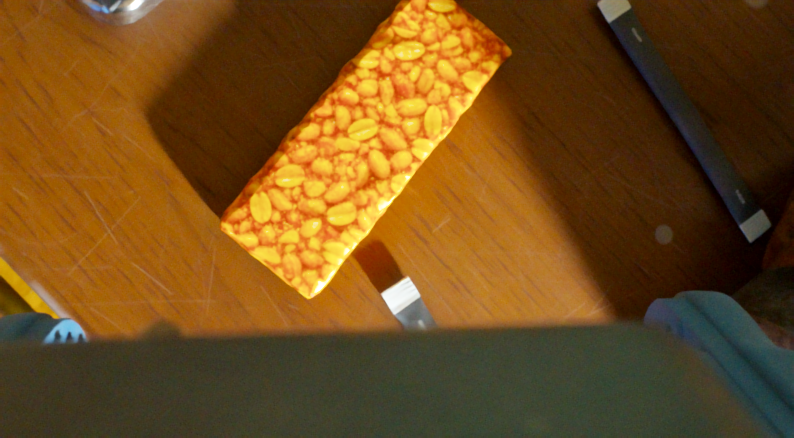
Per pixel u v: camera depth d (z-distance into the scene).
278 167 0.310
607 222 0.345
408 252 0.330
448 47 0.325
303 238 0.309
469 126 0.339
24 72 0.312
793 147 0.362
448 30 0.326
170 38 0.322
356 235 0.313
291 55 0.330
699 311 0.119
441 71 0.324
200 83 0.323
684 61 0.357
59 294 0.307
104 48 0.318
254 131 0.324
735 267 0.352
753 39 0.363
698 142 0.348
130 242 0.313
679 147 0.353
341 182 0.314
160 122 0.319
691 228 0.351
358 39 0.335
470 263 0.334
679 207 0.351
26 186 0.309
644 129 0.351
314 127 0.314
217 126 0.322
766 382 0.099
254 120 0.325
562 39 0.349
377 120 0.318
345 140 0.315
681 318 0.117
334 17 0.334
